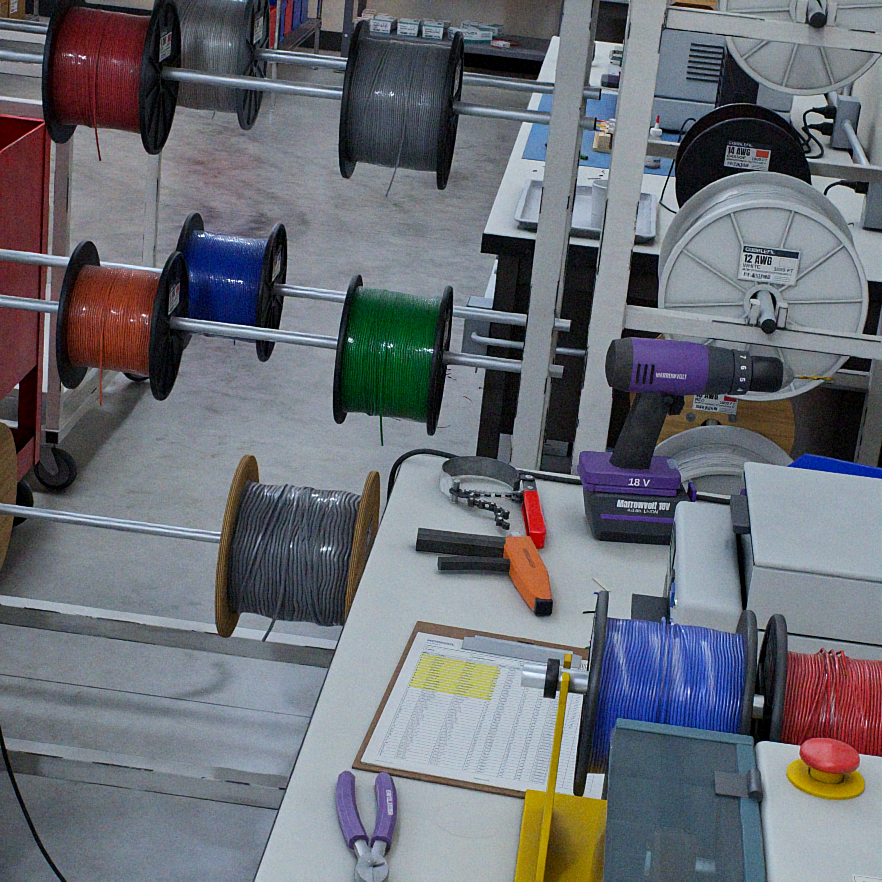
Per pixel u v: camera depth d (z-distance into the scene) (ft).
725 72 14.423
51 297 14.675
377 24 33.212
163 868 10.650
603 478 7.632
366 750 5.971
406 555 7.394
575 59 9.065
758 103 15.308
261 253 10.737
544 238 9.350
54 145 26.174
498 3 34.573
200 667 12.844
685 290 8.545
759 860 4.059
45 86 9.475
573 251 12.008
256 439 16.795
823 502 6.470
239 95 10.253
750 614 5.251
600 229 12.102
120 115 9.635
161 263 21.480
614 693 5.129
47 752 10.557
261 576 10.670
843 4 8.155
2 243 13.008
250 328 10.144
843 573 5.959
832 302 8.497
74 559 14.195
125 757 10.588
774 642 5.218
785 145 10.567
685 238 8.454
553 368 10.043
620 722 4.560
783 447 10.666
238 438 16.775
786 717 5.125
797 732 5.123
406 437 17.201
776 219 8.405
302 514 10.708
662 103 15.381
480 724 6.200
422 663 6.547
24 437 14.516
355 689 6.363
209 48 10.248
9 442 11.302
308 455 16.567
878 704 5.131
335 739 6.048
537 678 5.304
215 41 10.248
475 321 12.276
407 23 33.243
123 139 26.909
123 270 10.133
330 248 22.741
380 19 33.358
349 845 5.469
